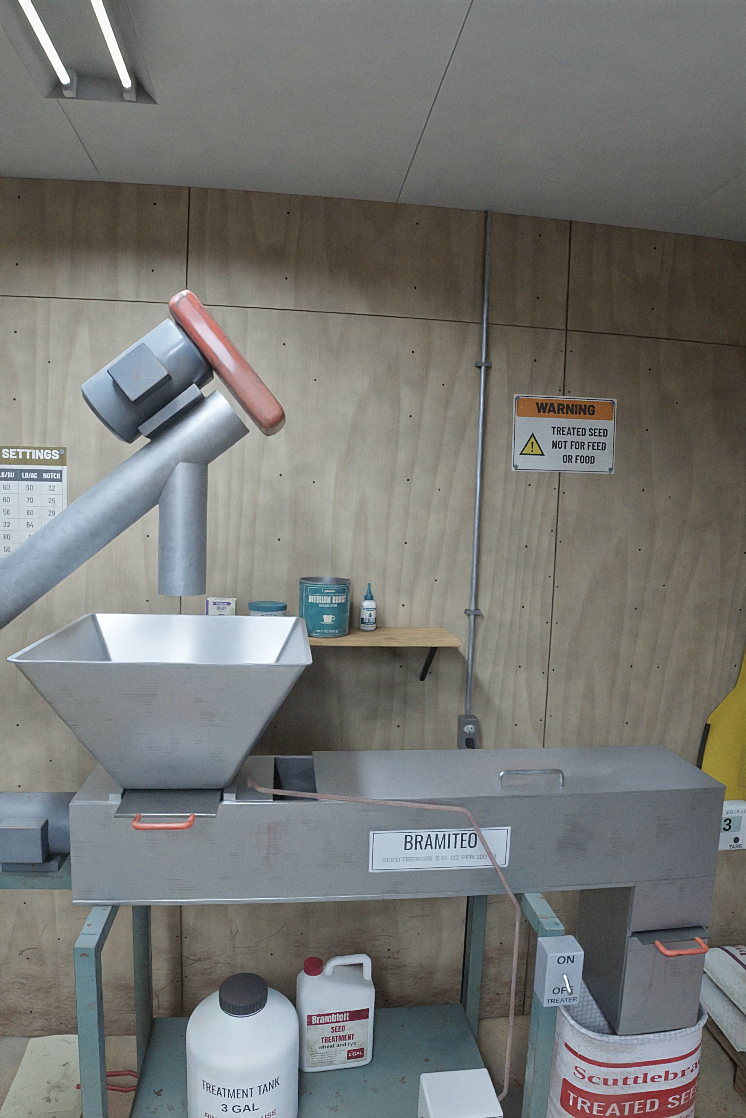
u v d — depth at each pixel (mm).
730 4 1145
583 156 1729
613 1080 1503
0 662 2040
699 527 2275
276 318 2051
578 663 2264
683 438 2240
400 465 2135
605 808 1416
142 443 2036
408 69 1402
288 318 2055
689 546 2276
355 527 2135
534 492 2194
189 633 1633
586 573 2240
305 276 2050
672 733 2329
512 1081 2064
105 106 1560
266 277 2037
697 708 2333
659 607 2282
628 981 1462
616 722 2300
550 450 2187
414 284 2091
